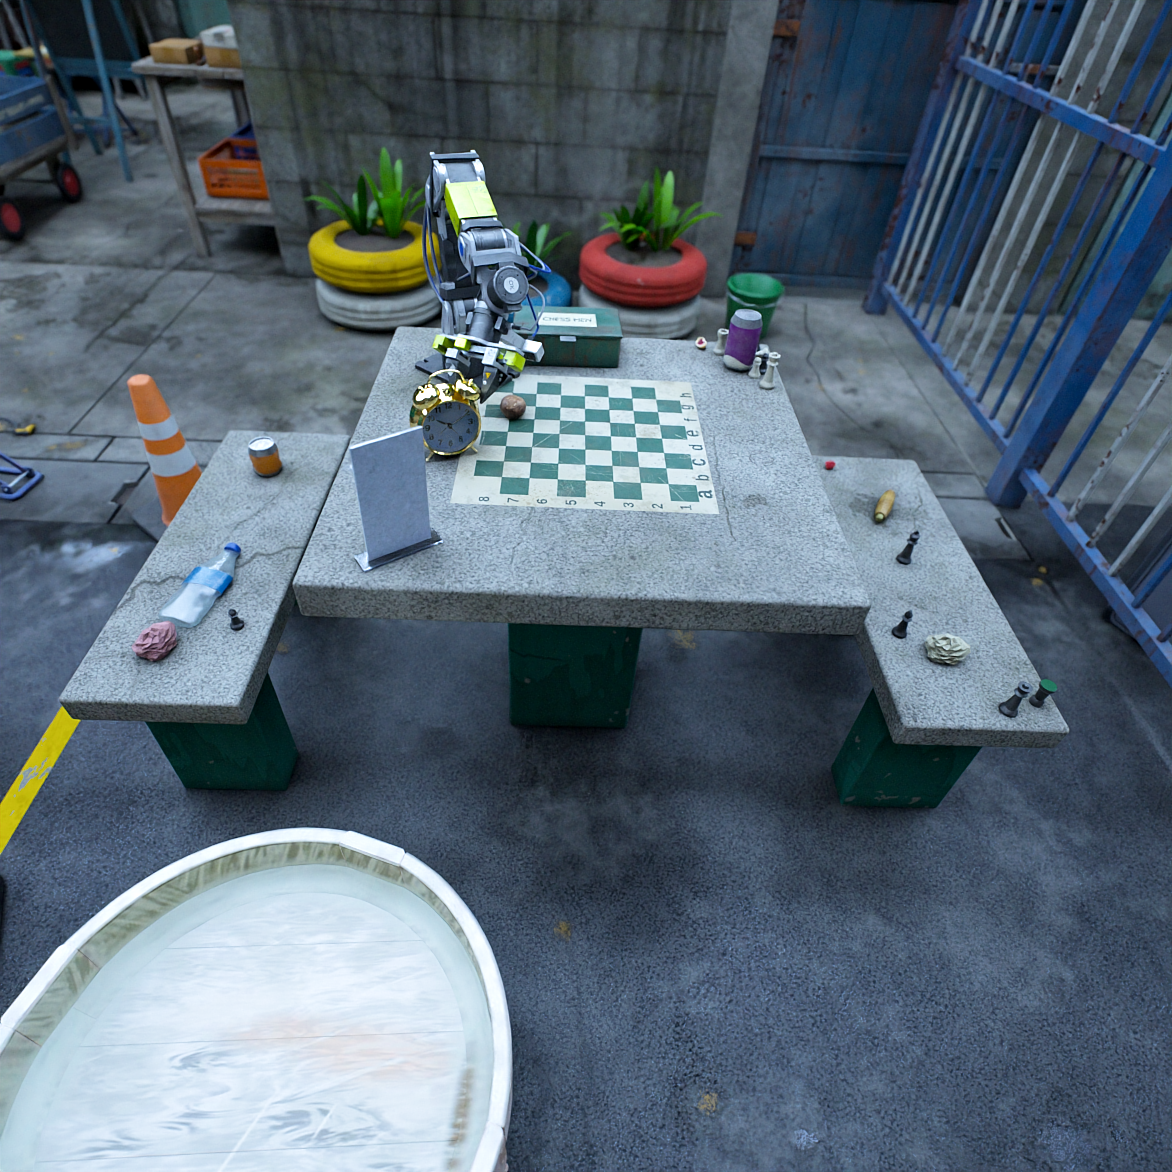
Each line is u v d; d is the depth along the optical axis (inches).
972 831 63.40
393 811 61.96
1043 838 63.27
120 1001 43.56
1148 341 75.51
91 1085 40.53
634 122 123.18
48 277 134.67
